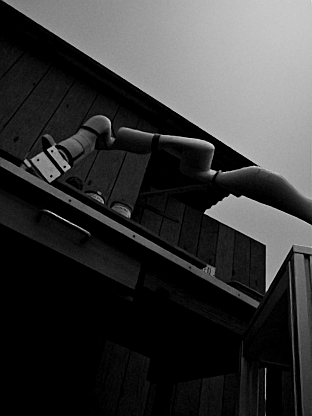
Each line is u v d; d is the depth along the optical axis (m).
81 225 0.812
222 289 0.931
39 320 1.054
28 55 1.993
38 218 0.753
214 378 1.926
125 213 1.559
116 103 2.237
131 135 1.065
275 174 0.940
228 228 2.574
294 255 0.545
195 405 1.803
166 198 2.438
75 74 2.170
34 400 1.259
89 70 2.139
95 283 0.800
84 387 1.610
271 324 0.665
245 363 0.807
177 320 1.128
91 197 1.456
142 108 2.307
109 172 1.943
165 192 2.283
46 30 1.968
